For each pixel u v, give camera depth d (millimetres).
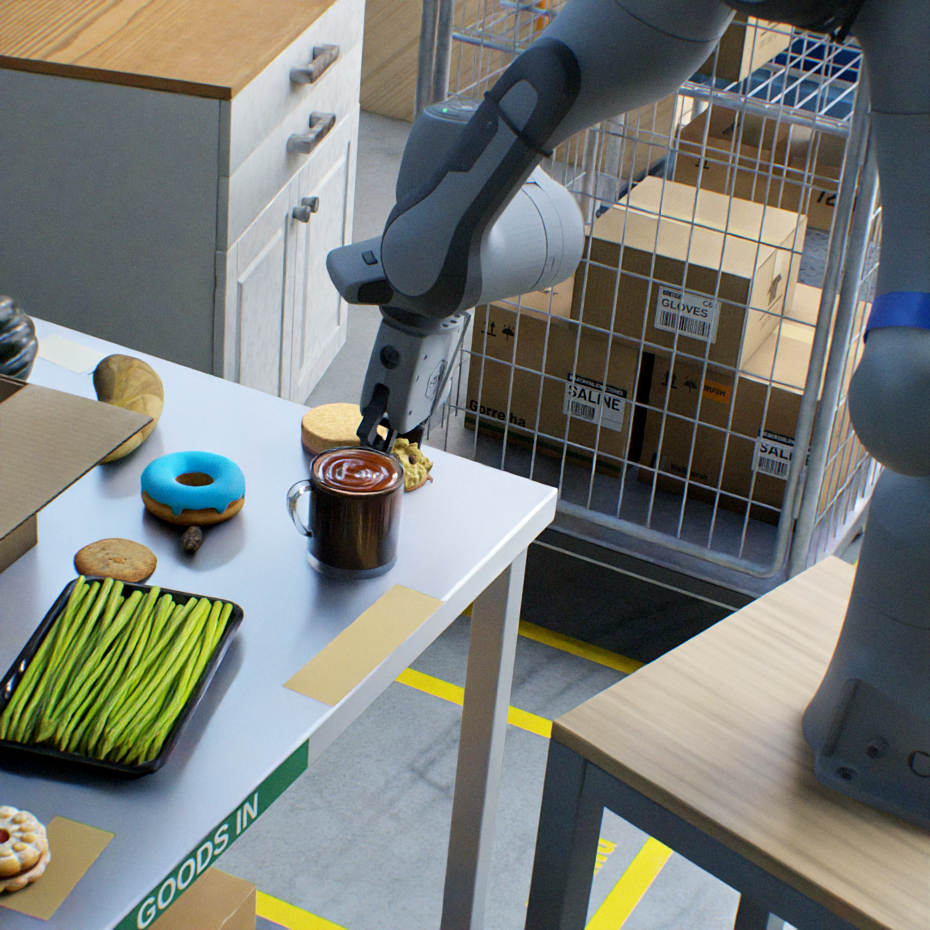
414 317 1759
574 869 1637
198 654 1586
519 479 1893
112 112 3106
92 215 3202
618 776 1550
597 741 1565
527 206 1616
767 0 1321
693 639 1698
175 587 1690
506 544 1802
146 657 1568
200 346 3273
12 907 1339
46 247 3250
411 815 2824
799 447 2877
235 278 3245
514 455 3316
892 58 1332
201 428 1928
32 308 3312
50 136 3151
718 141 4071
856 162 2651
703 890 2734
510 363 3061
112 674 1549
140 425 1598
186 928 1930
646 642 3243
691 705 1616
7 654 1588
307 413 1919
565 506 3115
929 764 1507
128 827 1422
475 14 4988
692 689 1635
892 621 1492
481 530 1809
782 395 3081
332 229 3803
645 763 1546
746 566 3007
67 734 1486
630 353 3162
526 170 1520
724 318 3053
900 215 1367
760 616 1736
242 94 3097
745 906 2009
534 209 1618
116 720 1498
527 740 2996
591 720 1588
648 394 3267
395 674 1656
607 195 4149
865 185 2660
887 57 1335
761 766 1554
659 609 3330
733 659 1677
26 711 1503
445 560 1761
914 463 1354
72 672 1566
